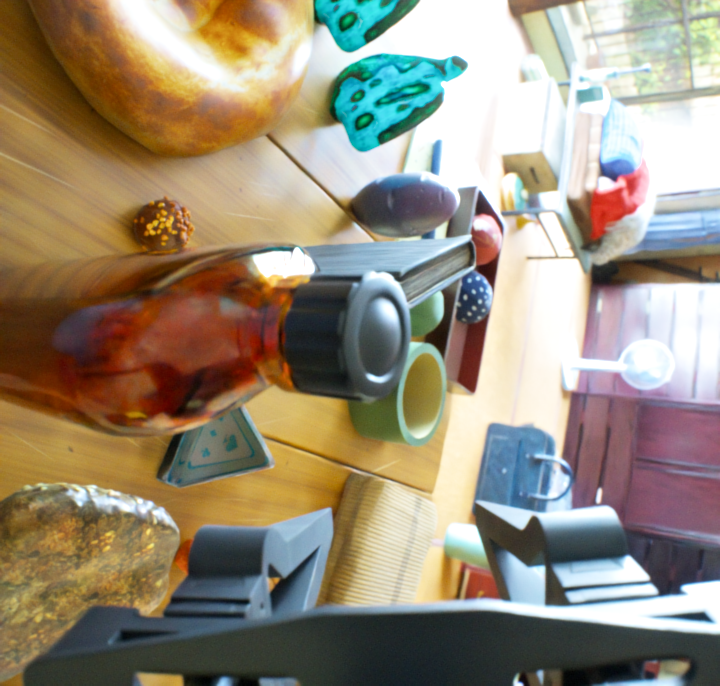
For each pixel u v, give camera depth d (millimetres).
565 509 3727
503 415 2847
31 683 99
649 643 89
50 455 279
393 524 494
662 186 3834
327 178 460
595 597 111
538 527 135
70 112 279
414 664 92
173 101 282
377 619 92
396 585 505
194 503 360
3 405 259
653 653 89
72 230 286
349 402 496
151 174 324
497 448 2552
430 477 637
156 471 335
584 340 4245
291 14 347
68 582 242
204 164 356
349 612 93
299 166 434
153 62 268
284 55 340
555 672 122
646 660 103
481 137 2487
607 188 2403
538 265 3225
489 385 2666
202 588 127
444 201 437
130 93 267
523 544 148
